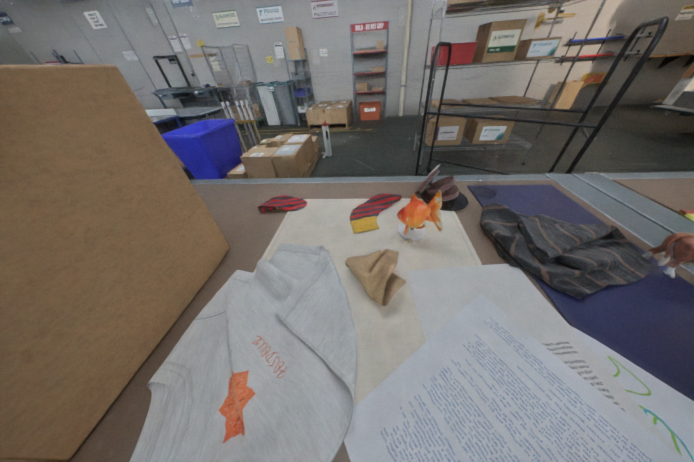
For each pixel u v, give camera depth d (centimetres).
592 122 389.6
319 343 26.8
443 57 206.5
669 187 51.0
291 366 25.1
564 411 20.6
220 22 452.3
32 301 17.5
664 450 18.1
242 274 37.0
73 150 19.7
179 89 494.3
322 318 28.9
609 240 35.3
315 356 25.8
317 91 521.3
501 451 18.8
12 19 481.3
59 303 19.0
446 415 20.9
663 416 19.8
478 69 466.2
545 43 199.9
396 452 19.2
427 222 45.6
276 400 21.3
